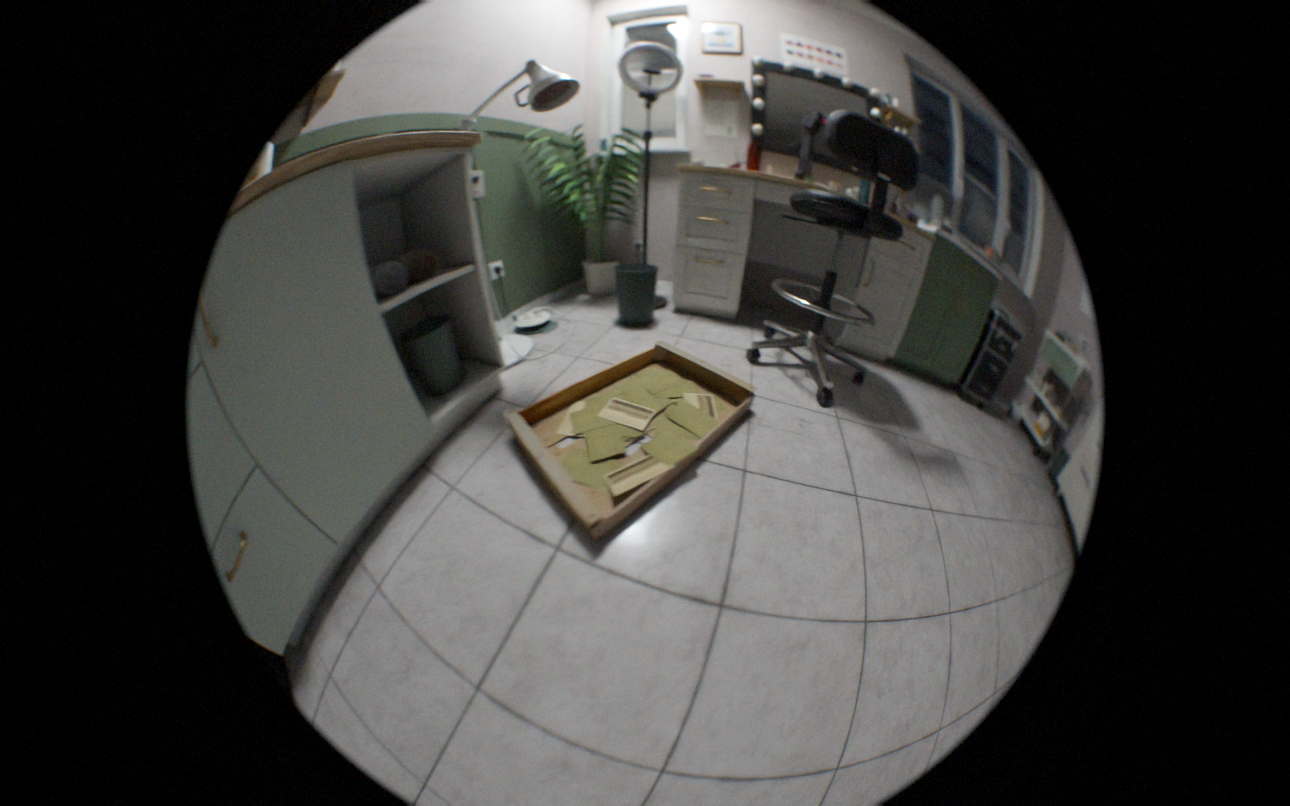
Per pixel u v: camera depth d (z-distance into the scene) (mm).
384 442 424
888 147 303
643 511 544
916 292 812
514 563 434
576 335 1184
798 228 1207
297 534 179
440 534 451
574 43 602
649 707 249
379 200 416
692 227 1105
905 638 242
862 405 842
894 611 301
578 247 1697
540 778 113
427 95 303
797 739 159
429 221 528
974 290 611
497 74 467
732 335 1229
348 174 150
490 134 688
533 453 551
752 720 213
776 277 1491
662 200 1425
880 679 197
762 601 387
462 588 373
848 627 310
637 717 235
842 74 420
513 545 463
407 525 447
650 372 927
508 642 314
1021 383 752
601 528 471
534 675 276
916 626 250
